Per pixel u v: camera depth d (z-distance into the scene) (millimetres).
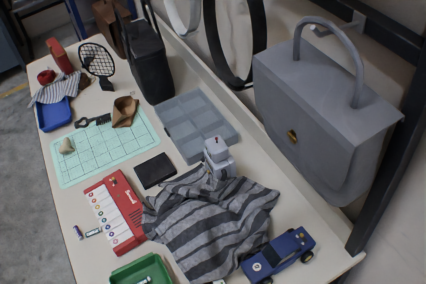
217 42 885
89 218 982
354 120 480
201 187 934
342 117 488
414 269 662
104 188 1006
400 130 505
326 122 492
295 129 583
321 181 595
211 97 1264
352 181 528
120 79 1406
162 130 1182
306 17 500
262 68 597
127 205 950
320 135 517
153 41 1177
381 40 468
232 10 940
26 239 1940
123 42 1216
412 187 586
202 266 797
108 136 1191
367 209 675
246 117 1088
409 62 438
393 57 509
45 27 3602
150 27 1246
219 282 793
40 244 1909
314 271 806
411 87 450
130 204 951
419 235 612
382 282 802
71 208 1012
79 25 1917
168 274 811
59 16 3604
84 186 1062
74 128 1244
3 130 2631
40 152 2410
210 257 800
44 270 1797
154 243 908
